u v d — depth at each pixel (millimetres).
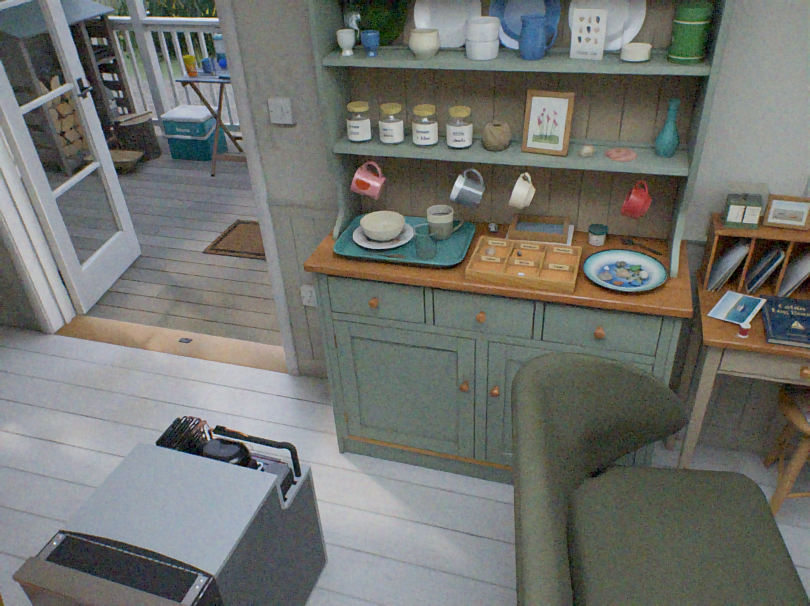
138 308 3436
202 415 2731
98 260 3499
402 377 2208
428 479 2389
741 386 2289
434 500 2309
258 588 1678
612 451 1783
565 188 2049
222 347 3108
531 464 1338
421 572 2079
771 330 1770
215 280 3635
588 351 1918
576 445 1695
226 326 3260
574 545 1618
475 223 2198
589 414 1691
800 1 1648
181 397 2832
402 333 2091
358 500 2326
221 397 2819
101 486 1689
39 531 2288
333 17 1899
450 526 2216
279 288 2655
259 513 1624
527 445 1381
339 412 2388
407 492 2344
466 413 2200
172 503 1631
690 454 2043
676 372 2336
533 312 1903
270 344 3118
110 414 2766
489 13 1804
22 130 2924
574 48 1707
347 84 2055
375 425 2380
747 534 1617
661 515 1661
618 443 1770
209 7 7971
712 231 1936
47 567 1481
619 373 1658
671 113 1737
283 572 1810
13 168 2945
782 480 2046
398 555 2134
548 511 1265
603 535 1621
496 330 1974
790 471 2018
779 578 1524
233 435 1840
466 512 2260
